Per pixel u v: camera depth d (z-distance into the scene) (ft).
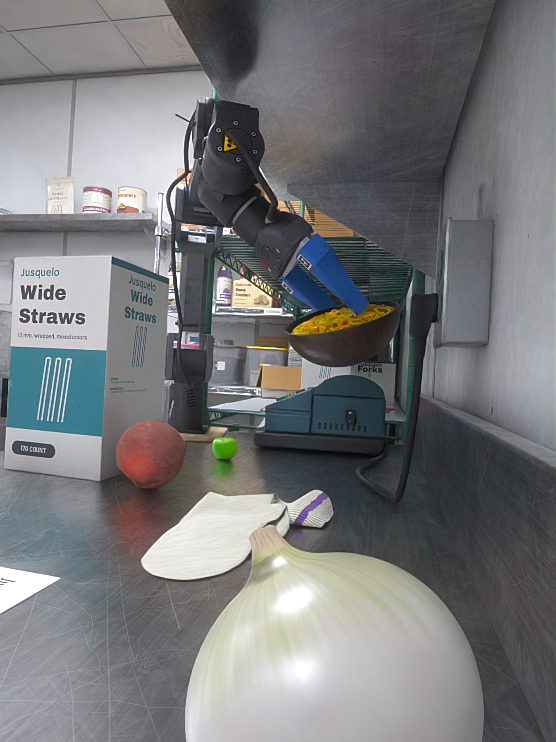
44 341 1.851
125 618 0.840
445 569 1.129
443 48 1.678
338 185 2.936
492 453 0.939
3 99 10.236
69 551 1.120
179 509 1.492
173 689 0.662
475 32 1.590
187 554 1.120
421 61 1.755
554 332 0.915
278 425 2.668
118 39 8.752
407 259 2.855
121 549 1.150
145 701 0.635
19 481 1.720
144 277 1.992
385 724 0.352
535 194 1.073
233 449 2.303
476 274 1.477
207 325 3.497
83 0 7.821
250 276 4.696
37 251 10.035
